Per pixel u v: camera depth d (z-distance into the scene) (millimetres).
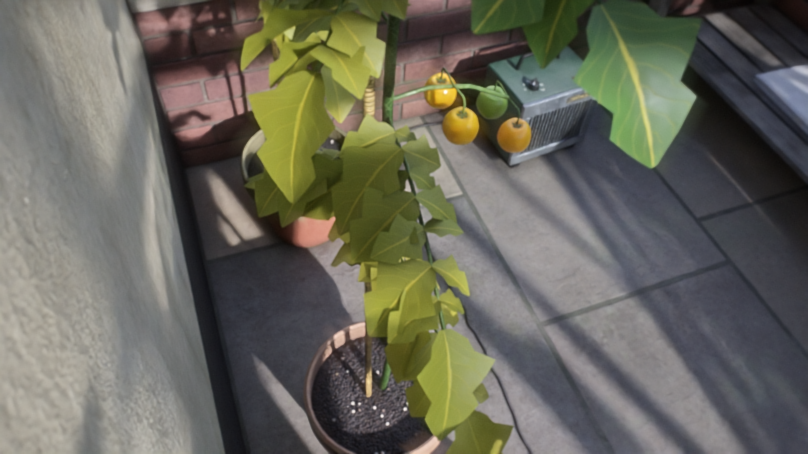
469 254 1683
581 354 1518
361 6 446
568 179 1870
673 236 1756
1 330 253
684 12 2070
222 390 1179
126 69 1011
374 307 567
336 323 1537
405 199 576
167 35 1483
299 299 1573
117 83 847
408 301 554
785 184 1900
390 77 599
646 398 1456
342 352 1258
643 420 1423
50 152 404
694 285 1657
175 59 1539
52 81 463
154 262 746
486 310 1580
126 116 850
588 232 1750
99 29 807
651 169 1912
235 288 1584
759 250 1741
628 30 360
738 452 1388
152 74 1548
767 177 1915
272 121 475
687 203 1833
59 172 414
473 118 645
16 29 399
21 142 347
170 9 1430
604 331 1560
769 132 1688
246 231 1694
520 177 1865
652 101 369
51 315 320
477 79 1965
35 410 266
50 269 339
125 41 1121
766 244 1755
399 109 1952
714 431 1415
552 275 1656
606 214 1793
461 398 564
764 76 1801
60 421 292
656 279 1664
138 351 514
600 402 1445
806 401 1470
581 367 1497
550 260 1685
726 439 1405
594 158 1929
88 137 544
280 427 1373
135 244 643
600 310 1596
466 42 1830
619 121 362
